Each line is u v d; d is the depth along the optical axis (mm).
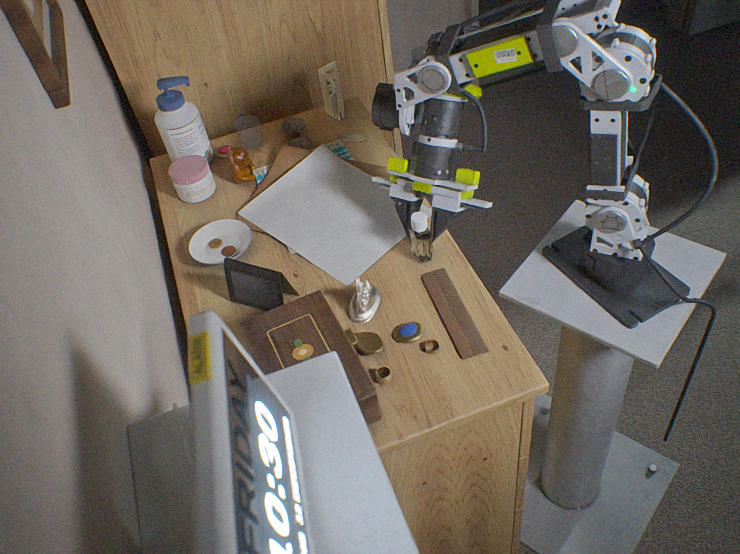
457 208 1034
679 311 1061
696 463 1702
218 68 1409
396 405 920
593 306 1088
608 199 977
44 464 409
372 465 558
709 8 2922
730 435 1740
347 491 545
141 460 588
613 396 1292
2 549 327
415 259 1098
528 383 917
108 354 639
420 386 935
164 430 605
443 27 2618
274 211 1210
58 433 448
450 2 2557
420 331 993
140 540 541
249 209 1222
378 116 1049
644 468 1697
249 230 1158
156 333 916
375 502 536
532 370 930
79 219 709
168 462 583
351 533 522
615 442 1753
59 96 767
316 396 610
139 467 583
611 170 944
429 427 891
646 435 1768
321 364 633
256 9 1353
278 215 1201
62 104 774
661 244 1158
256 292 1047
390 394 932
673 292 1074
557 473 1559
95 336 616
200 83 1418
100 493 488
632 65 829
